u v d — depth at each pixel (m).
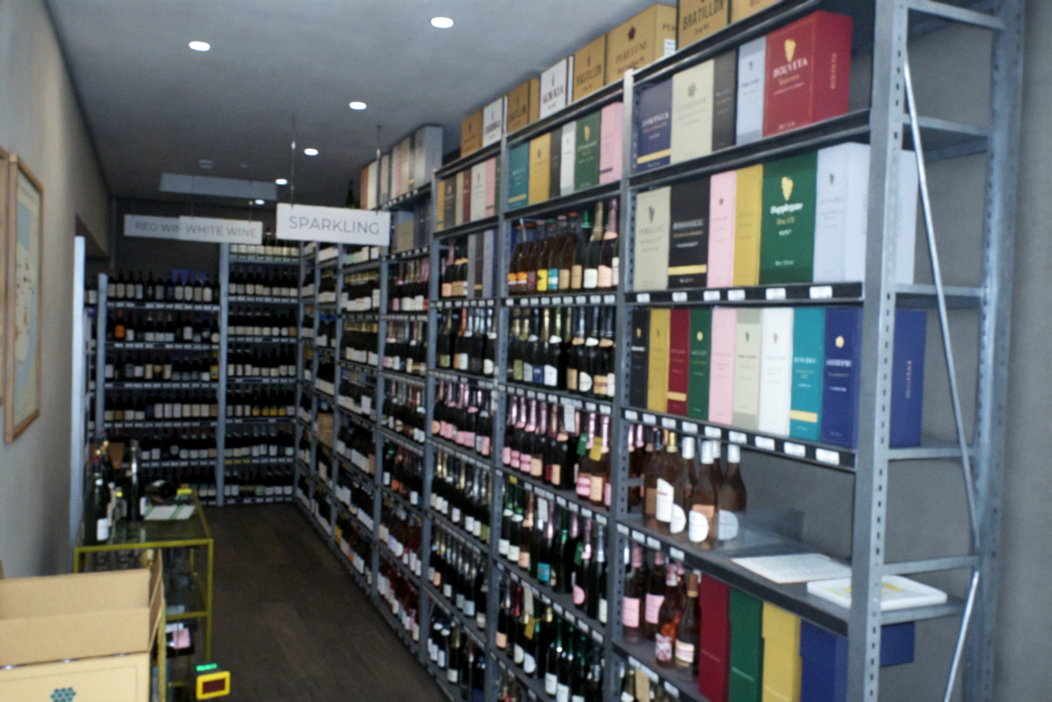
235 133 5.298
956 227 2.111
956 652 1.949
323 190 7.525
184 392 8.675
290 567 6.466
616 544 2.778
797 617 2.053
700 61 2.521
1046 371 1.893
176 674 4.477
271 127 5.098
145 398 8.537
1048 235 1.895
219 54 3.708
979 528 1.998
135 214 8.440
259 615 5.403
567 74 3.452
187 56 3.751
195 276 8.548
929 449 1.929
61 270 3.867
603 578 2.889
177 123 5.073
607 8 3.029
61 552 4.144
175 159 6.253
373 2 3.044
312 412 7.864
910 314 1.936
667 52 2.887
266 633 5.099
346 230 4.900
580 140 3.096
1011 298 1.973
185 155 6.083
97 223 6.487
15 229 2.374
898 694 2.245
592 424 3.051
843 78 2.030
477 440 4.003
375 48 3.557
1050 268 1.889
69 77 4.055
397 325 5.435
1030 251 1.932
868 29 2.214
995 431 1.936
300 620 5.337
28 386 2.788
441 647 4.459
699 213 2.419
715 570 2.292
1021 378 1.947
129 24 3.360
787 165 2.091
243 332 8.517
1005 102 1.959
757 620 2.169
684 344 2.479
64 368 4.104
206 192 8.000
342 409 6.710
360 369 6.124
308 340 8.087
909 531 2.223
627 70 2.768
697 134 2.433
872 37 2.272
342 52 3.625
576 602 3.055
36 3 2.861
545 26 3.231
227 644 4.909
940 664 2.129
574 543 3.353
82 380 4.774
